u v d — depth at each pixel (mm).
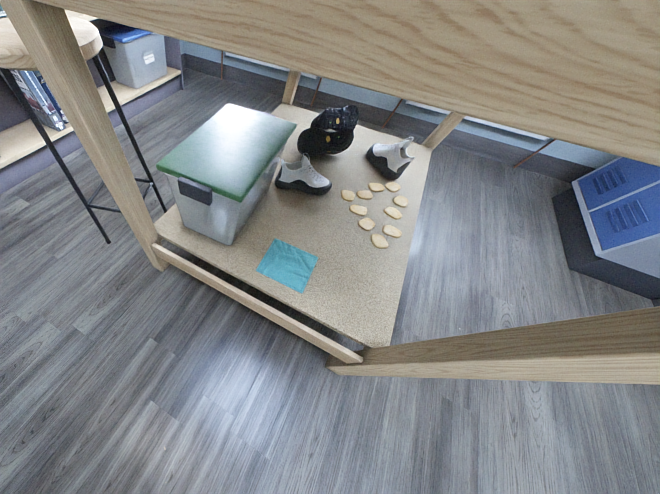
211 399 708
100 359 756
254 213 812
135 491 593
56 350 765
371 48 145
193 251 715
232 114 666
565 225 1135
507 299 932
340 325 608
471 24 120
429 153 1054
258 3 156
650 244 831
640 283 933
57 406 683
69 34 299
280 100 1781
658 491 633
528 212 1212
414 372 452
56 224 1048
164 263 905
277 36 164
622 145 124
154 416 679
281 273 683
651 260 862
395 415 704
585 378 249
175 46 1573
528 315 898
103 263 949
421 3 122
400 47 138
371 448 659
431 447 665
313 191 859
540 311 909
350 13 138
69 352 763
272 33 165
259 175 529
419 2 123
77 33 434
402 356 461
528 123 135
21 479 597
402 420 698
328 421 689
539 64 118
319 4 142
